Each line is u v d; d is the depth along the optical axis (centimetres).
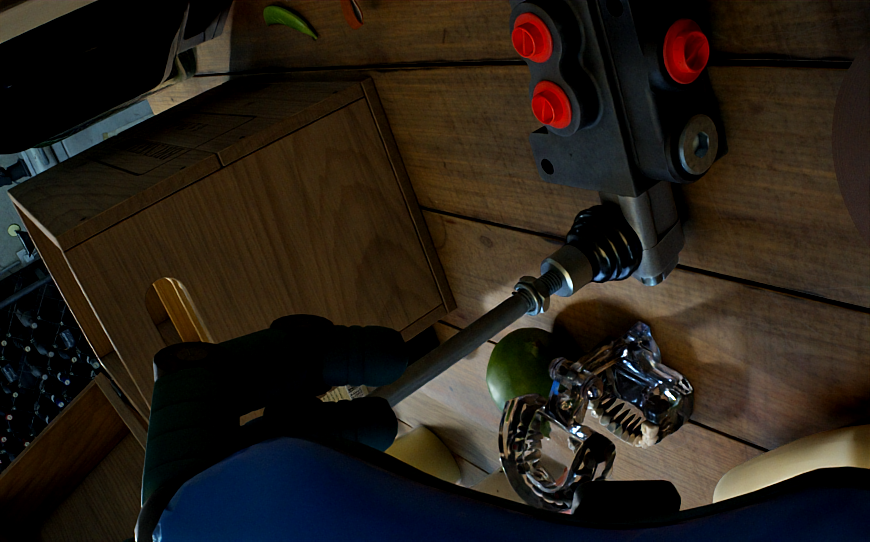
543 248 53.3
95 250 50.1
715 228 40.2
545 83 35.1
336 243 60.0
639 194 36.6
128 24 62.4
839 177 27.2
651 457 55.6
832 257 35.1
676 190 41.0
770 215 36.9
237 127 58.8
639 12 32.0
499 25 45.3
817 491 8.6
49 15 25.3
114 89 67.9
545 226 51.8
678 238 39.6
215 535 10.8
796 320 38.8
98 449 79.9
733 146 36.6
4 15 12.3
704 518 9.3
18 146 66.2
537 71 35.4
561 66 34.3
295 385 18.0
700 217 40.6
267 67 73.2
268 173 56.1
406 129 59.3
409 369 33.8
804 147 33.5
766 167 35.7
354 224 60.6
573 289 37.1
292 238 58.0
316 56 64.6
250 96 69.0
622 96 34.6
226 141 55.8
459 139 54.5
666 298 46.0
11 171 293.9
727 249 40.2
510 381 53.8
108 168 62.4
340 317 61.3
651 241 37.9
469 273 62.9
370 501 10.4
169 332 79.1
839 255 34.7
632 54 32.9
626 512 10.8
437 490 10.7
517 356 54.0
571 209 48.8
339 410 18.9
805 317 38.2
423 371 33.8
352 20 52.1
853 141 26.0
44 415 332.3
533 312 36.8
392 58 55.9
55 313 346.3
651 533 9.5
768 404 43.4
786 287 38.3
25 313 320.7
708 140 35.1
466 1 46.4
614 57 33.8
